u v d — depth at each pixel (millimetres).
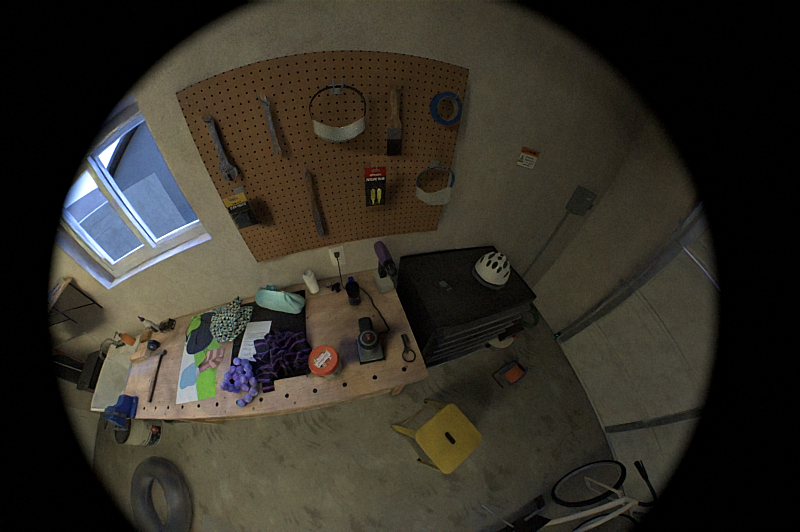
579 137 483
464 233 960
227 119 277
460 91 358
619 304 947
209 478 847
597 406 1145
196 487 762
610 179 714
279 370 640
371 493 973
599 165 620
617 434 853
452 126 463
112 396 532
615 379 981
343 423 1284
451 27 188
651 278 627
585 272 1251
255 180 458
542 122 448
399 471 1076
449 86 344
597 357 1190
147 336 659
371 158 522
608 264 1001
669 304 511
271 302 780
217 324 720
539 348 1647
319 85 294
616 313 980
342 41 211
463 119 458
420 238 919
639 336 771
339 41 210
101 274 371
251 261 728
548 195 815
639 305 764
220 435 1094
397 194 663
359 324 729
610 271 995
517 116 439
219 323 724
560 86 294
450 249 1044
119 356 628
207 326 763
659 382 560
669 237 441
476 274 863
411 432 807
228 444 1064
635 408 738
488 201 802
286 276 872
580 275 1313
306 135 404
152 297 609
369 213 705
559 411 1236
